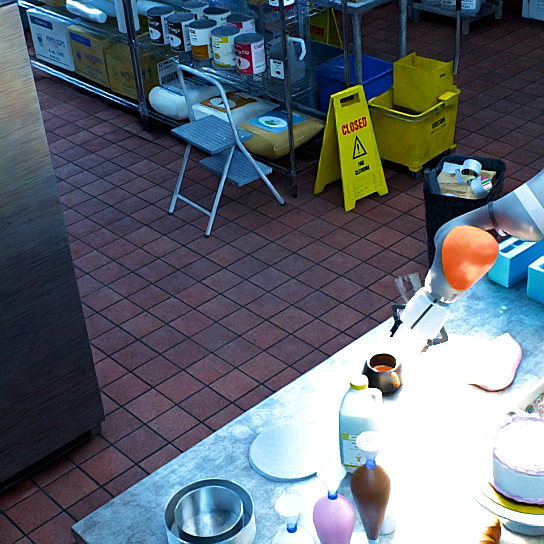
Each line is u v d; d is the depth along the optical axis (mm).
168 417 4124
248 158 5230
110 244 5303
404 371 2765
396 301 4678
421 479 2476
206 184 5779
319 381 2814
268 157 5603
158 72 6438
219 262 5075
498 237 5070
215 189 5720
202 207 5565
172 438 4017
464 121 6198
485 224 2575
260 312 4688
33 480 3887
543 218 2445
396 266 4922
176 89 6170
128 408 4191
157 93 6164
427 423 2640
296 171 5826
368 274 4883
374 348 2919
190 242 5264
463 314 3023
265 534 2367
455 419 2645
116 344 4567
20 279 3452
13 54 3147
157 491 2510
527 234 2471
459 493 2429
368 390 2438
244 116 5884
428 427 2627
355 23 5437
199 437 4010
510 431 2307
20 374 3592
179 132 5292
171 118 6572
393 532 2344
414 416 2666
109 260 5171
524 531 2309
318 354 4393
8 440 3660
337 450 2581
